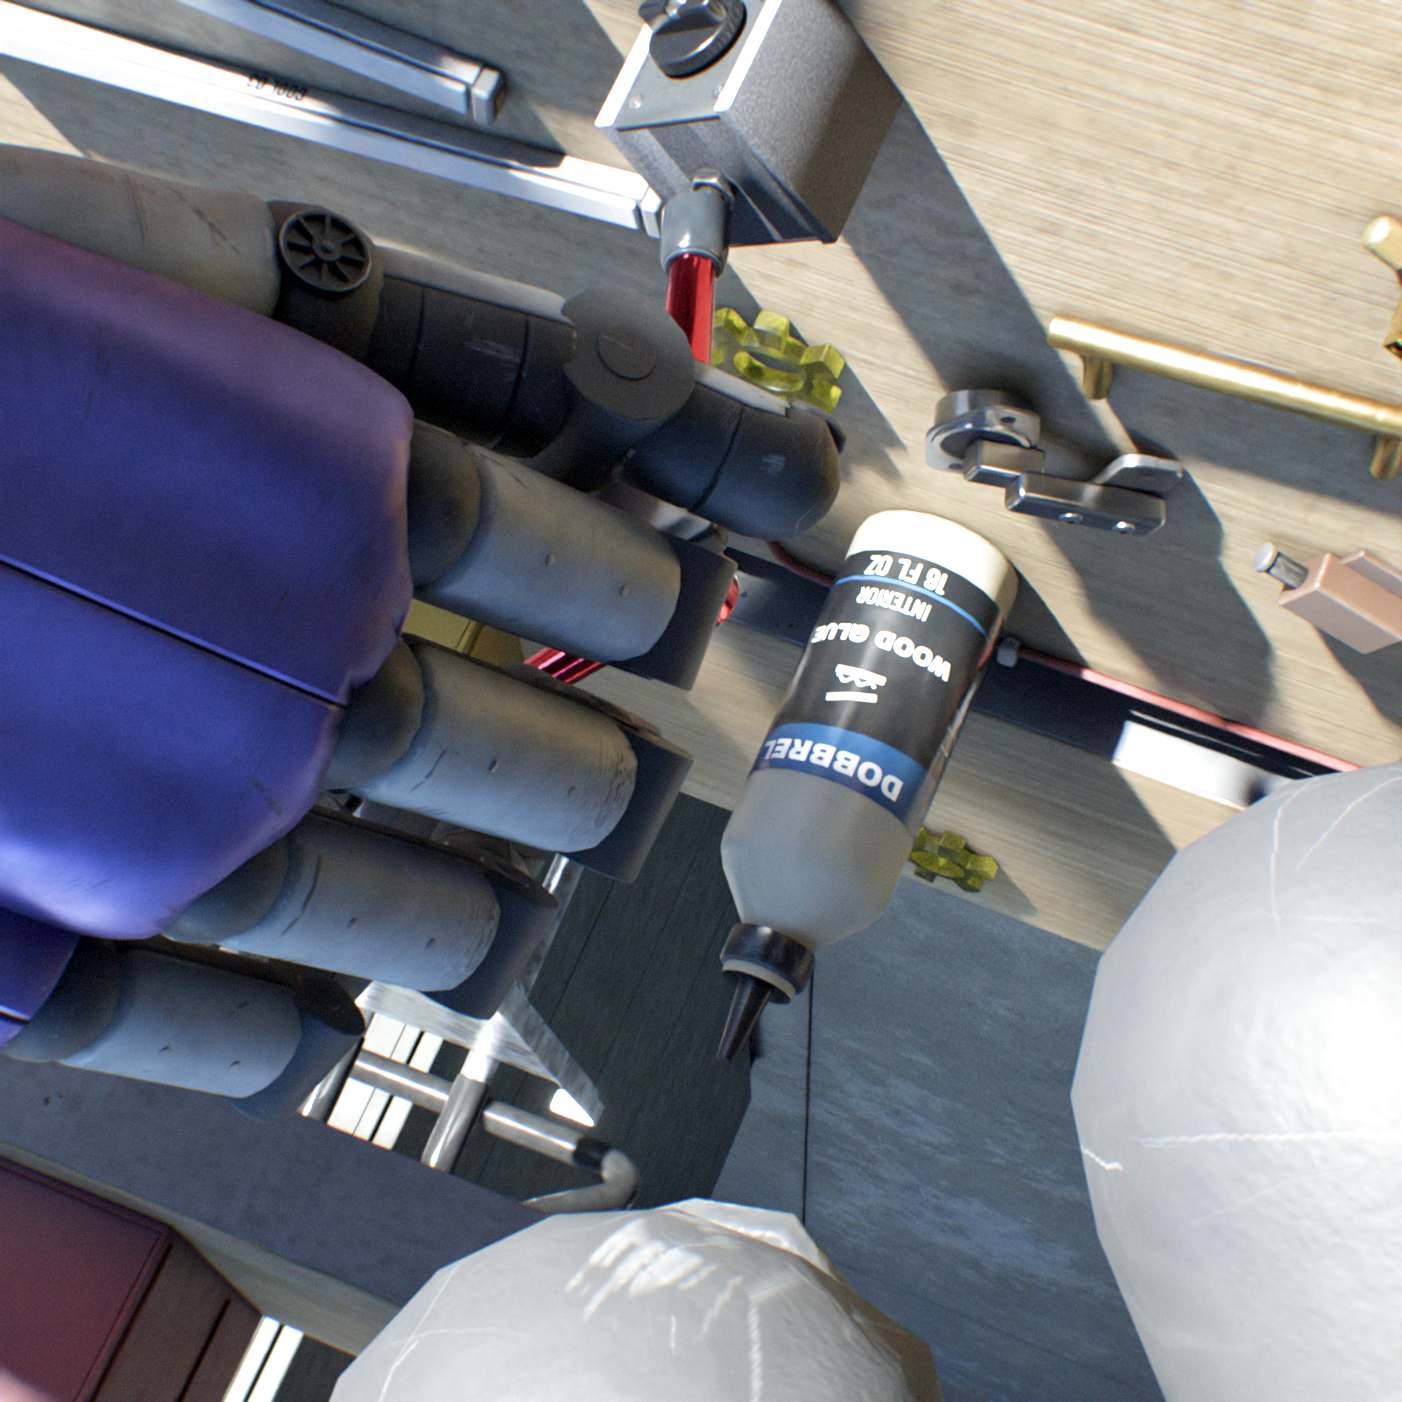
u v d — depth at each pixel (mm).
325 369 436
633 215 880
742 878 969
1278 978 84
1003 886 1282
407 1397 85
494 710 470
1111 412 893
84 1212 1069
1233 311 814
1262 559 918
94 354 415
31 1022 446
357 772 448
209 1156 1043
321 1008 503
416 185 946
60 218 430
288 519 428
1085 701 1110
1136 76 734
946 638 990
